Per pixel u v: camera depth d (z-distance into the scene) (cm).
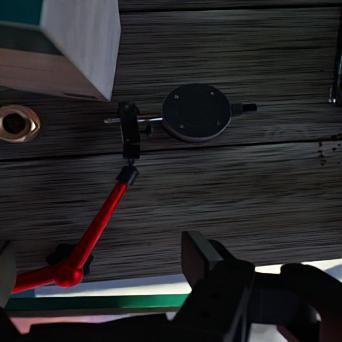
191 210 35.5
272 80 34.4
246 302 10.2
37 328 9.0
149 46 32.9
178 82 33.6
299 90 34.8
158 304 44.0
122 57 32.8
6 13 8.0
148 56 33.0
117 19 26.9
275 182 35.9
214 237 36.2
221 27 33.2
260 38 33.7
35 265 34.9
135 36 32.6
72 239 34.9
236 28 33.4
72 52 11.9
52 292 91.2
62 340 8.3
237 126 34.7
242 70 34.0
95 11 15.5
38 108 32.8
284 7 34.2
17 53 11.7
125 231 35.2
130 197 34.8
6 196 33.7
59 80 18.7
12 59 13.1
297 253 37.2
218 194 35.5
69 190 34.1
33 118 28.9
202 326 8.0
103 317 41.1
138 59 33.0
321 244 37.3
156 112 33.8
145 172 34.6
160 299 45.2
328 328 9.7
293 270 11.8
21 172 33.5
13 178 33.5
